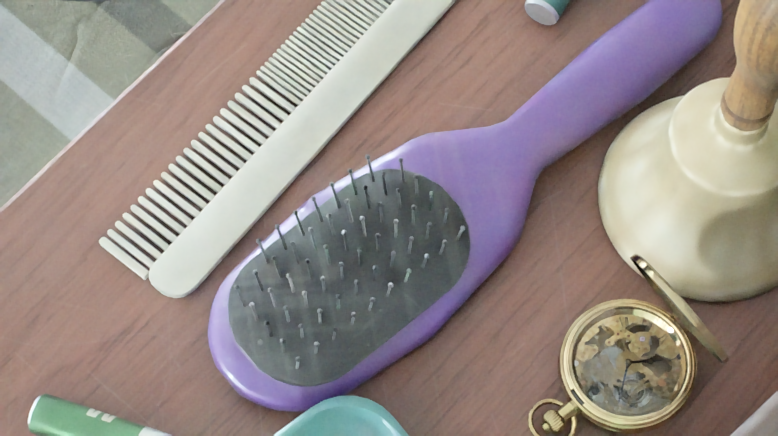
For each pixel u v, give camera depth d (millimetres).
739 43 431
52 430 507
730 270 521
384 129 558
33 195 552
